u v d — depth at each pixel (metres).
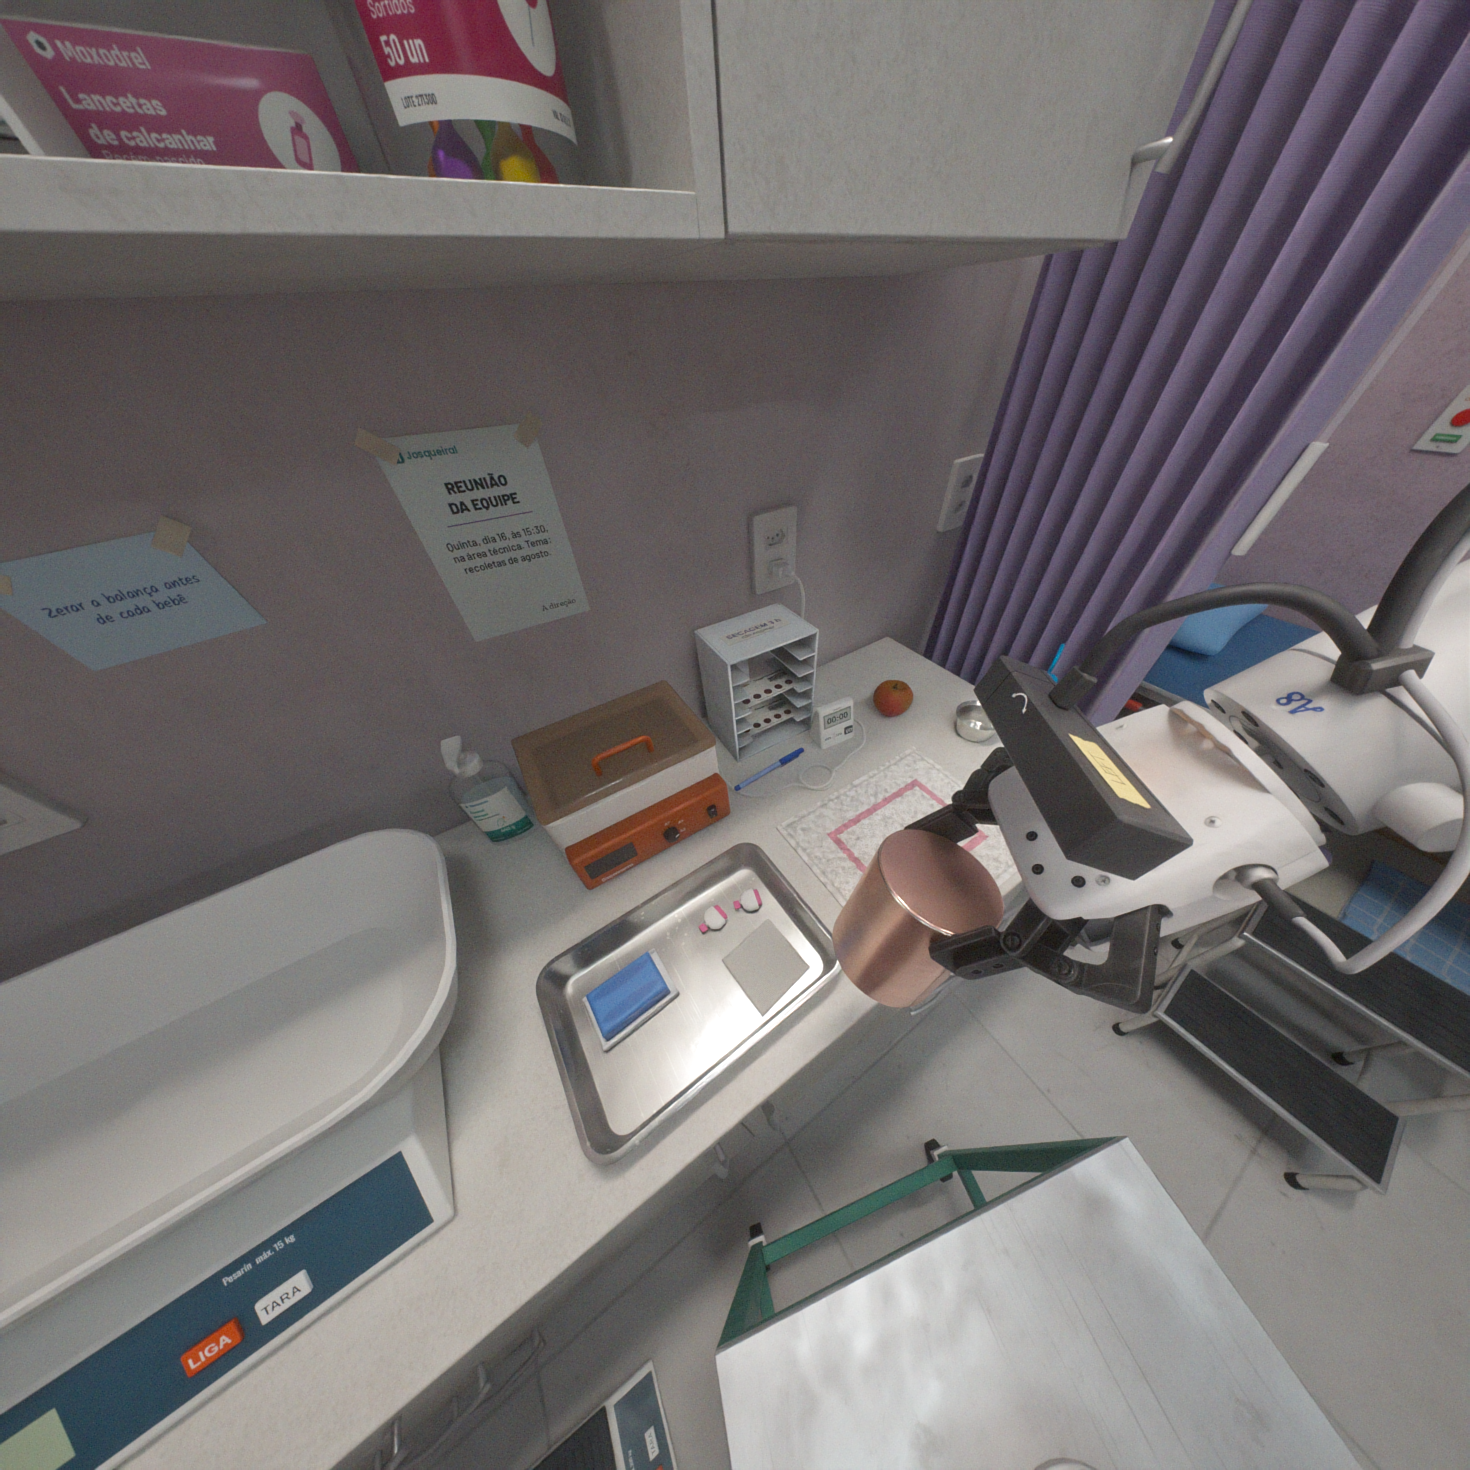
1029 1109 1.055
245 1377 0.316
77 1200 0.330
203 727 0.445
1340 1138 0.854
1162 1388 0.348
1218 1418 0.337
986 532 0.802
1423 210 0.408
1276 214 0.426
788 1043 0.446
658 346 0.465
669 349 0.472
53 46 0.198
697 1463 0.748
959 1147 1.013
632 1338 0.844
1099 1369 0.355
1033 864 0.218
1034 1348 0.364
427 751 0.585
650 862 0.604
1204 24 0.307
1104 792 0.151
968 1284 0.389
